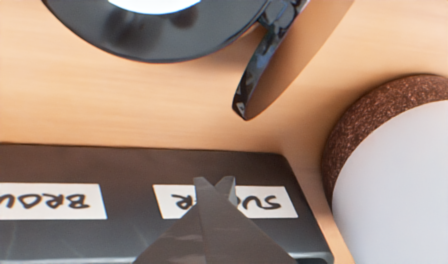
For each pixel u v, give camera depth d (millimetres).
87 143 275
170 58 212
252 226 114
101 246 241
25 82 253
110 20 211
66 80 257
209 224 115
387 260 267
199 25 209
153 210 260
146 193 265
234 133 295
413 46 298
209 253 108
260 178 291
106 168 268
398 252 262
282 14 207
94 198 255
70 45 250
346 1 259
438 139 275
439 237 253
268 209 278
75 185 257
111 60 258
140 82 267
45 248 234
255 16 207
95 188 259
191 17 208
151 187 268
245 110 231
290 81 268
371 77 301
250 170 292
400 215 265
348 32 284
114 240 245
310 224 280
